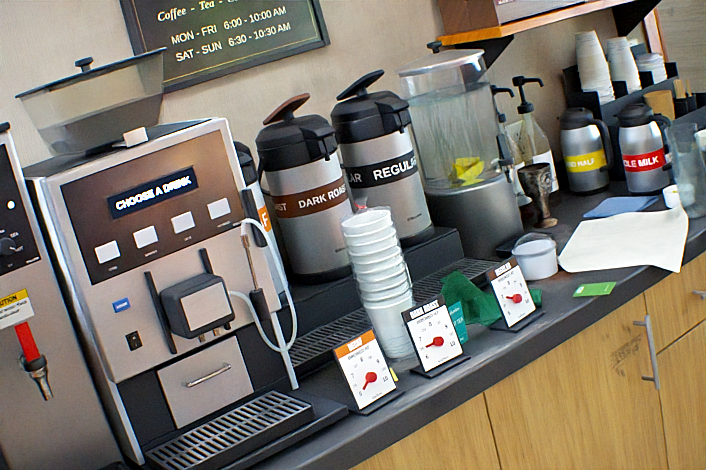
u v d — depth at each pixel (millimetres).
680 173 2421
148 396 1462
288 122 1924
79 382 1421
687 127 2566
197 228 1453
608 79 2531
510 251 2098
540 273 1925
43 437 1389
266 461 1438
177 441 1459
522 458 1702
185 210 1439
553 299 1800
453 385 1560
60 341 1400
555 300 1792
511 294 1717
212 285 1399
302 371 1724
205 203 1458
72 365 1413
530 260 1918
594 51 2500
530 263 1921
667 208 2172
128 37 1866
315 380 1716
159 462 1396
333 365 1766
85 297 1356
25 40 1738
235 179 1488
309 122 1890
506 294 1709
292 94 2103
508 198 2176
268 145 1888
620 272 1843
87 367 1430
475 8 2205
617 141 2487
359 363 1535
